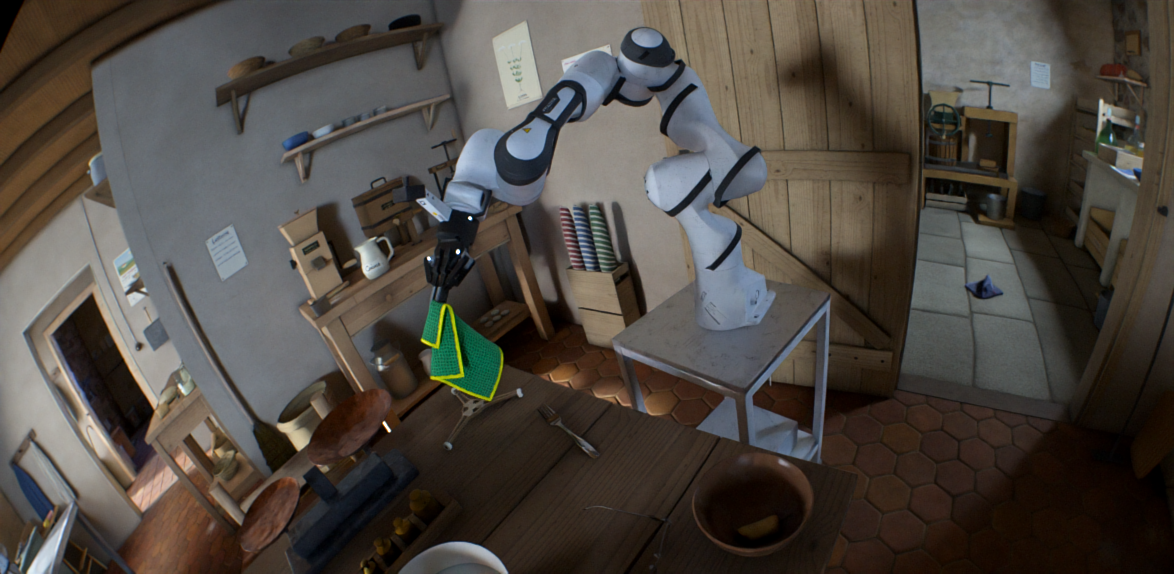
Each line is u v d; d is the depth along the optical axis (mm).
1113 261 1922
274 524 419
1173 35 414
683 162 775
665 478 610
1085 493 1033
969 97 3125
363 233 1814
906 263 1337
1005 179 2994
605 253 1962
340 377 1815
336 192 1616
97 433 1171
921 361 1838
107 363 2101
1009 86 2645
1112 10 1683
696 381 868
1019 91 2791
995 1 2399
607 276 2020
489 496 613
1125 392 1084
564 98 680
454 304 2434
